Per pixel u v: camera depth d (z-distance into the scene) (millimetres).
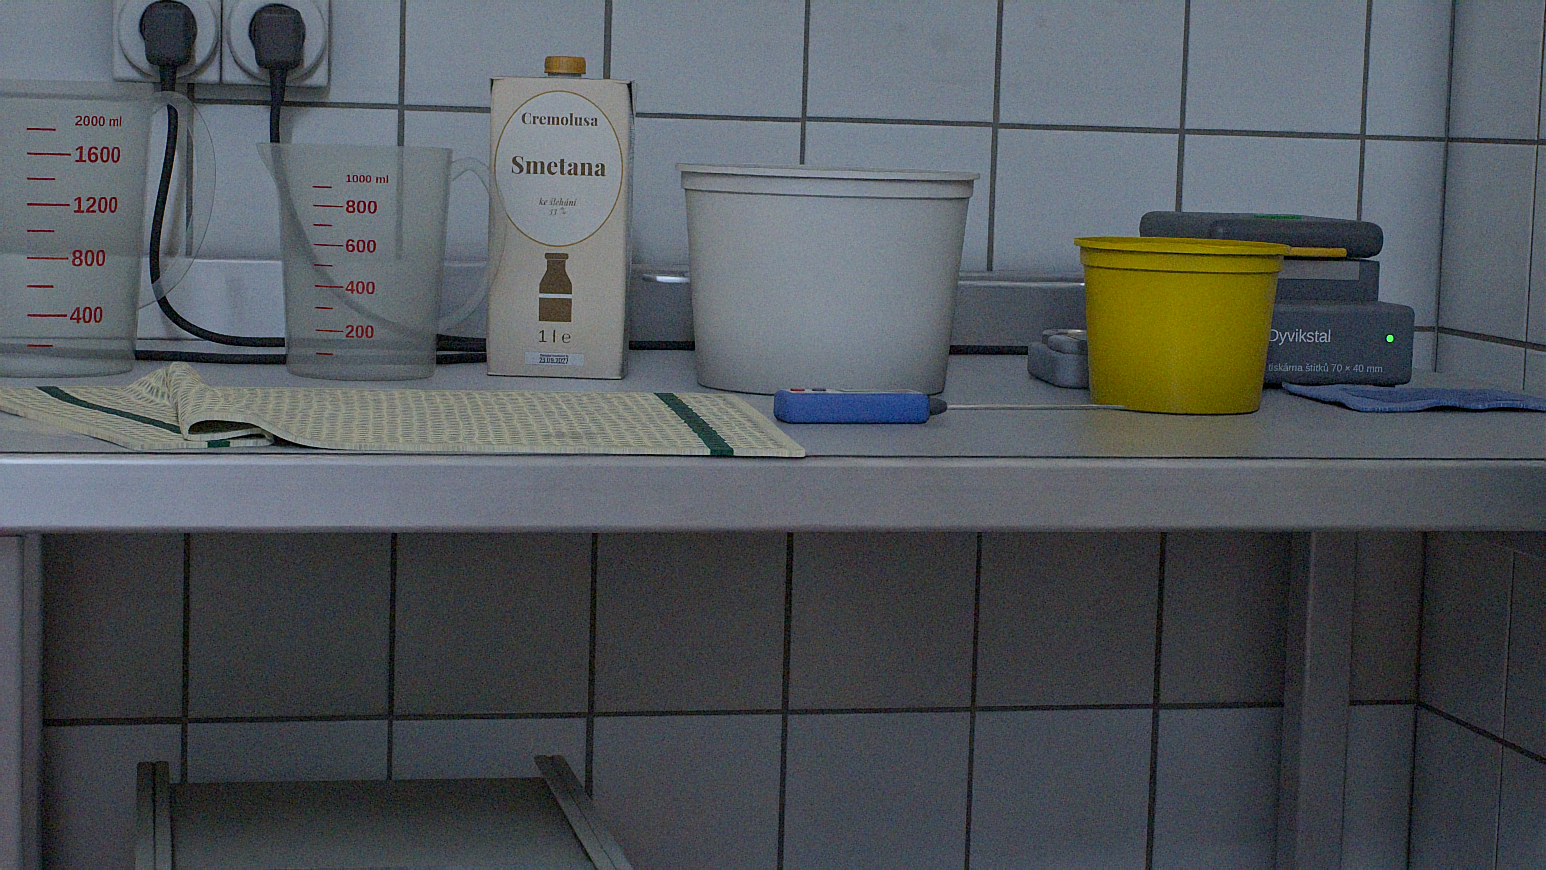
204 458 1443
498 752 2207
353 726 2181
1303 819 2288
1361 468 1579
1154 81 2264
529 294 1897
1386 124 2310
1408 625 2361
